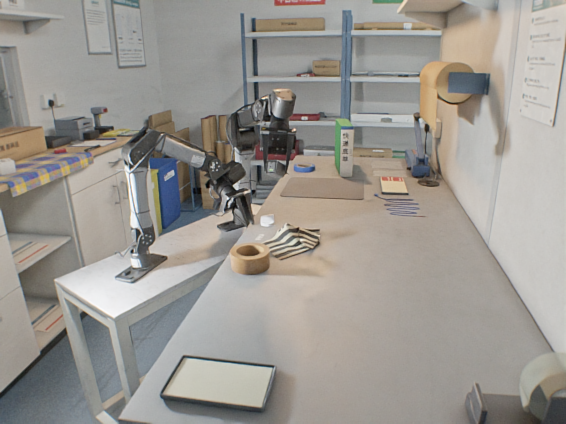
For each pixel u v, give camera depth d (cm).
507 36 114.5
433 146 231.3
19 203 220.3
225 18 390.7
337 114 404.9
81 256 227.4
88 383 140.9
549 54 86.4
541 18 90.1
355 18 371.9
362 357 80.9
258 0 380.1
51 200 215.9
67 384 188.3
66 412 172.3
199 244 152.2
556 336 80.0
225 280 110.4
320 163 231.6
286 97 116.0
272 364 77.8
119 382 190.4
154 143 121.6
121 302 115.8
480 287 104.6
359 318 93.3
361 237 135.6
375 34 334.2
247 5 383.3
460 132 169.9
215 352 83.0
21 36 238.8
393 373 76.4
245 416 67.5
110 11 327.3
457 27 177.9
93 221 234.5
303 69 395.5
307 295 102.9
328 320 92.8
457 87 136.9
